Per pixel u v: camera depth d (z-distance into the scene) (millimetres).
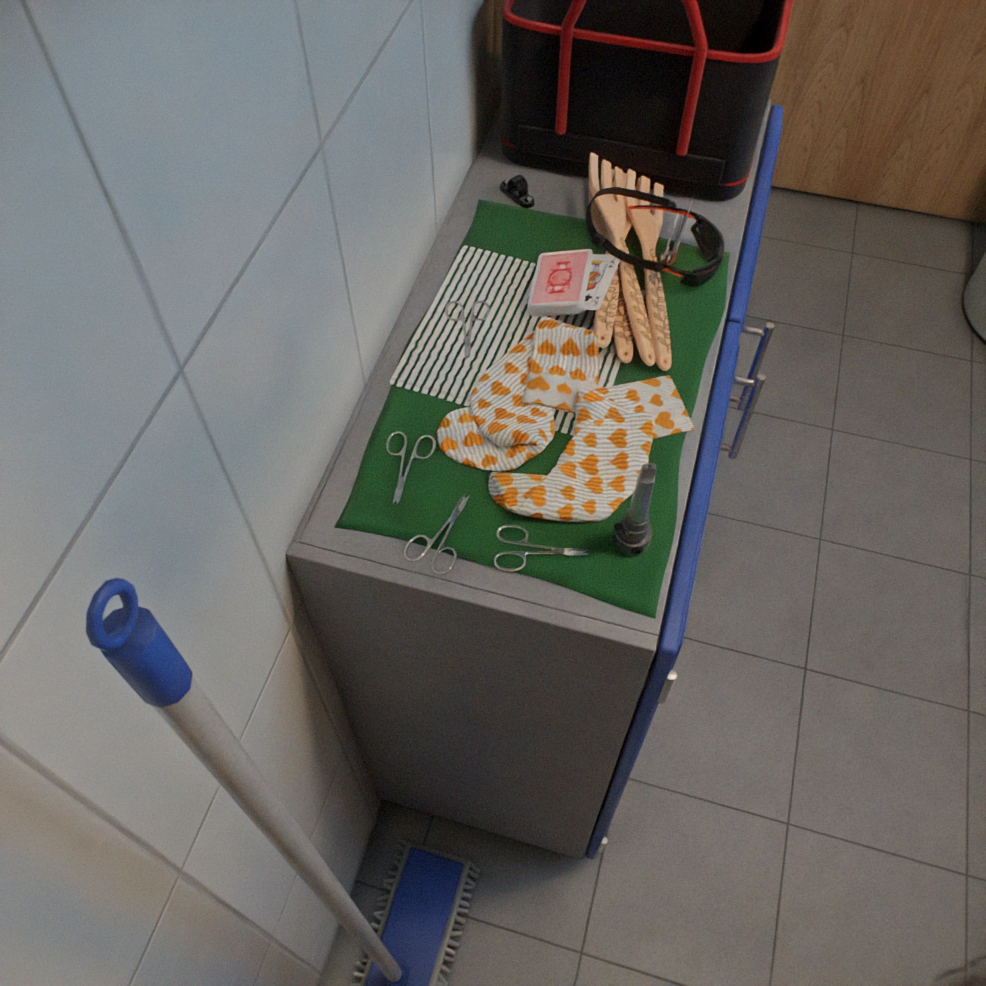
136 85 505
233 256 654
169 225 568
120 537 597
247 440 748
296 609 957
